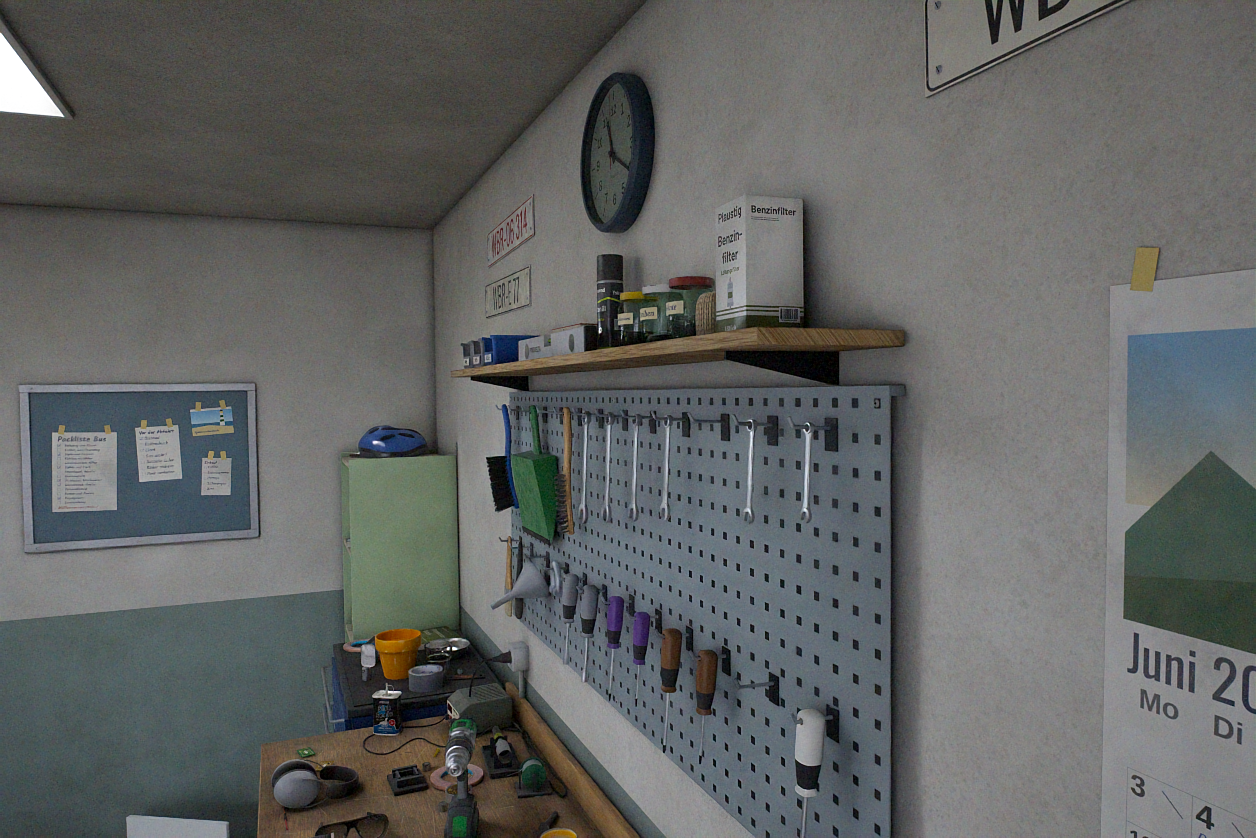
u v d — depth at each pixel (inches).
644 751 63.07
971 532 32.71
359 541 120.96
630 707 62.76
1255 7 22.69
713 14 50.75
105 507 123.79
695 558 52.38
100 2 58.39
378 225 137.82
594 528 69.08
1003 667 31.37
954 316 33.29
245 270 130.85
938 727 34.57
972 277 32.37
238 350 130.73
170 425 126.92
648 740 62.33
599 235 69.36
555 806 73.92
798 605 42.04
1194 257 24.45
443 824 70.97
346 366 137.09
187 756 129.12
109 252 123.56
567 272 77.12
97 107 79.63
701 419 51.23
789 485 42.55
